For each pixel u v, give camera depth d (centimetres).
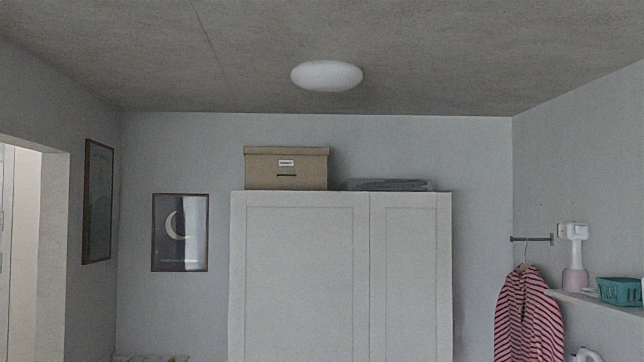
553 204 298.4
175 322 339.7
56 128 249.2
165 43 208.4
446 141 352.9
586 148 265.8
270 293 283.3
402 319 285.5
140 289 339.9
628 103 233.1
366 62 232.2
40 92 232.9
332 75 227.9
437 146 352.5
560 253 290.2
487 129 354.5
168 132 345.6
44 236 259.9
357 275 284.8
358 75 233.3
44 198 260.8
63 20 184.5
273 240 284.7
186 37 201.2
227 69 244.9
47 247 259.6
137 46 212.4
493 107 325.2
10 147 290.2
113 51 219.1
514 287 302.8
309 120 349.8
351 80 232.7
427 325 285.9
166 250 340.1
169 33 196.9
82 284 282.5
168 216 341.2
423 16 178.5
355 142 350.4
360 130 350.9
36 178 290.6
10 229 288.0
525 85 270.6
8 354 285.4
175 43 208.4
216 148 346.4
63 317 258.3
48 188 261.1
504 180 353.2
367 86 275.0
